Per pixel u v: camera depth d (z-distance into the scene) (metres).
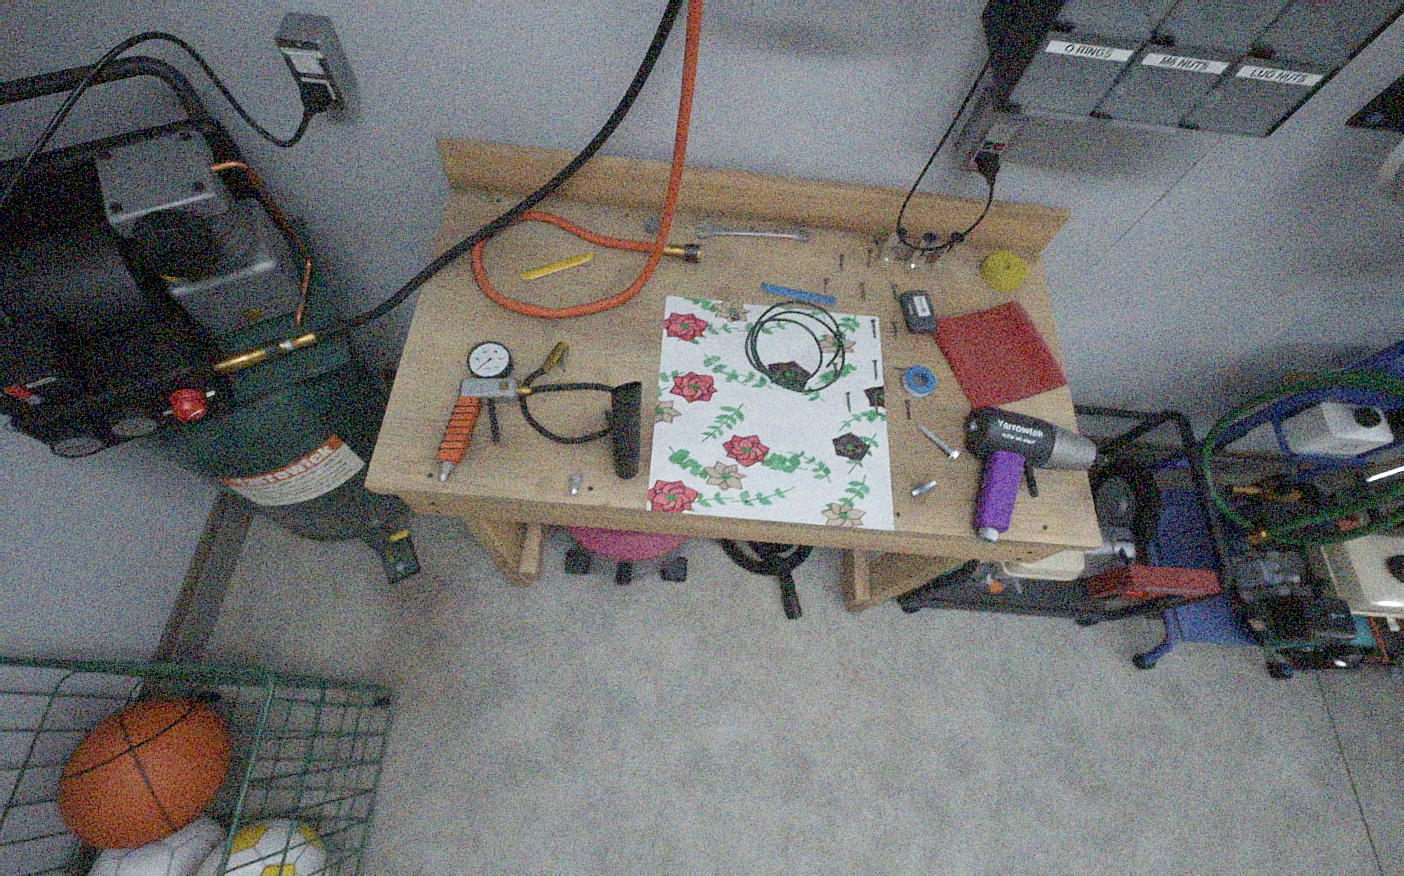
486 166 1.034
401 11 0.852
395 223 1.224
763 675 1.651
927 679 1.684
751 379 0.977
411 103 0.980
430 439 0.892
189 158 0.833
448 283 1.001
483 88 0.950
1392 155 0.821
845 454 0.939
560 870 1.441
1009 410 0.997
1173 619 1.658
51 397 0.809
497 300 0.980
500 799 1.487
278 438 1.049
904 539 0.944
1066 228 1.136
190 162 0.830
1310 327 1.351
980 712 1.662
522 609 1.665
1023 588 1.731
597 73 0.918
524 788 1.500
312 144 1.064
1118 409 1.604
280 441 1.054
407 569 1.663
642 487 0.891
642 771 1.536
